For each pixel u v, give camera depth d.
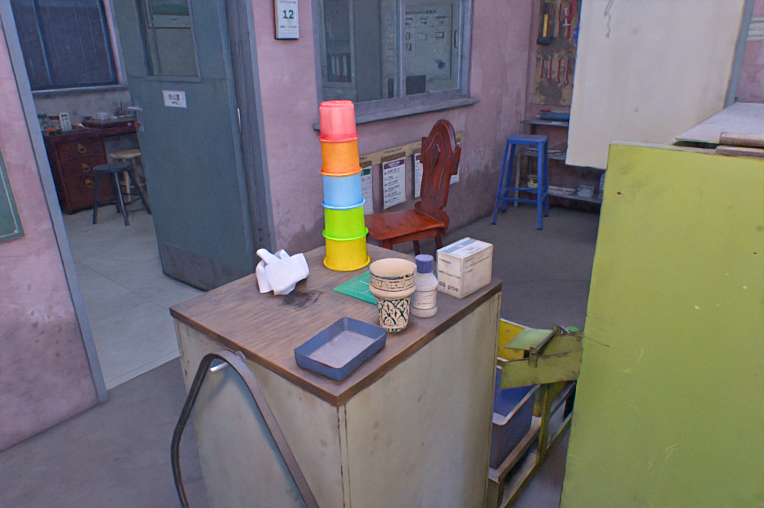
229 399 0.938
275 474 0.911
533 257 3.450
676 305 0.629
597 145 1.142
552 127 4.352
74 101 4.935
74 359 1.984
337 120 1.019
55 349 1.922
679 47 0.991
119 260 3.535
